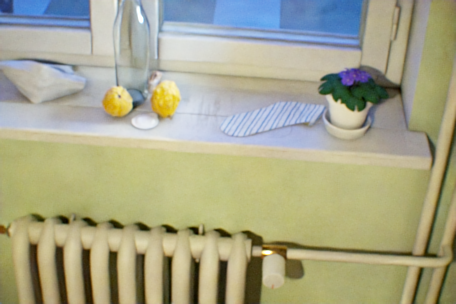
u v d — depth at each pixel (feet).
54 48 6.288
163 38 6.197
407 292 6.623
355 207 6.399
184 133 5.801
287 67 6.282
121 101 5.754
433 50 5.604
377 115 6.105
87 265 6.543
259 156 5.780
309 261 6.734
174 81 6.335
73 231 6.143
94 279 6.184
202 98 6.165
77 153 6.252
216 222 6.554
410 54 6.062
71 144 6.208
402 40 6.183
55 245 6.150
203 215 6.521
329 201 6.379
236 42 6.187
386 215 6.428
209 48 6.225
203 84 6.320
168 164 6.263
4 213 6.631
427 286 6.833
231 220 6.534
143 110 6.011
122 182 6.382
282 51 6.207
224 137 5.787
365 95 5.658
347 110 5.710
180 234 6.190
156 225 6.605
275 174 6.262
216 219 6.537
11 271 6.997
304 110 6.082
